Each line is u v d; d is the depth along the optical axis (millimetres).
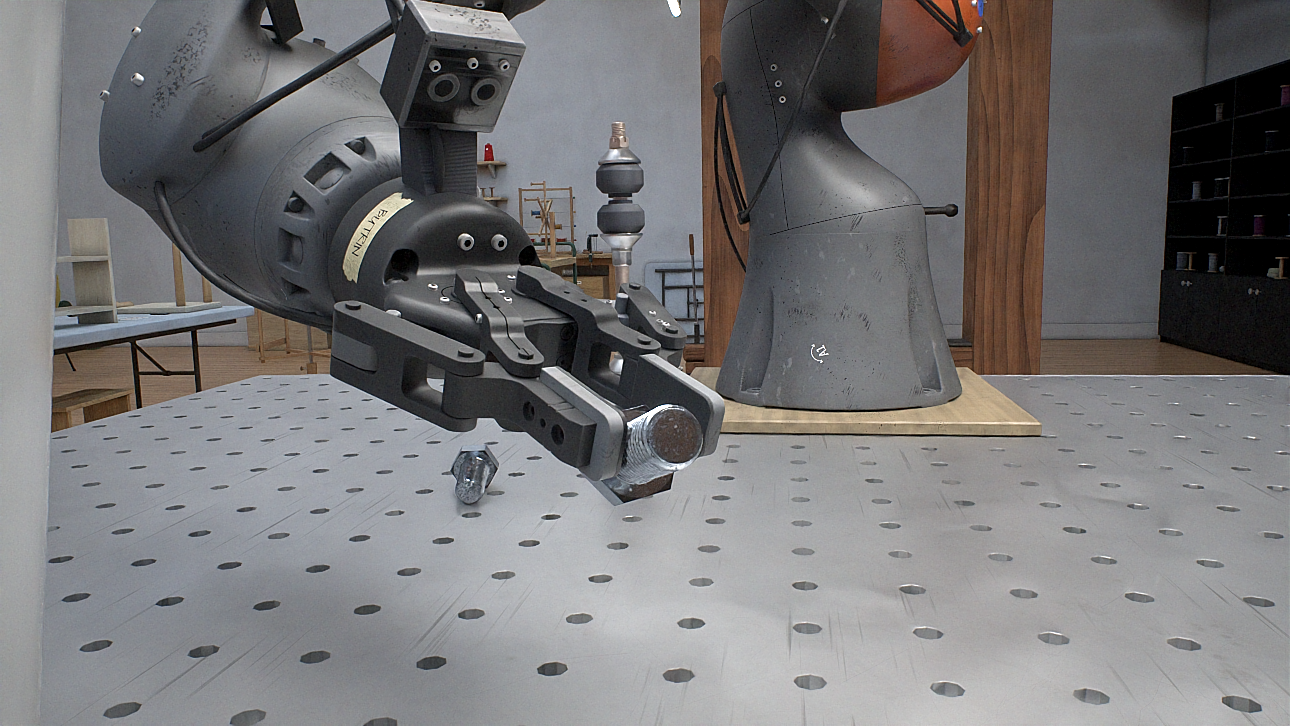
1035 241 1800
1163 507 572
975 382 970
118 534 565
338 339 305
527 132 8773
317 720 341
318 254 383
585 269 8884
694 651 390
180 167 405
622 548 530
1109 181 8226
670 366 313
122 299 9489
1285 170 6801
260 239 397
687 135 8602
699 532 545
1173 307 7803
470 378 285
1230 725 324
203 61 398
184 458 761
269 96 390
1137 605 427
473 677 371
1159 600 432
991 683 357
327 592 465
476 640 405
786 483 646
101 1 9090
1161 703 340
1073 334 8422
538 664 381
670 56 8525
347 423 891
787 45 844
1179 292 7691
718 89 910
